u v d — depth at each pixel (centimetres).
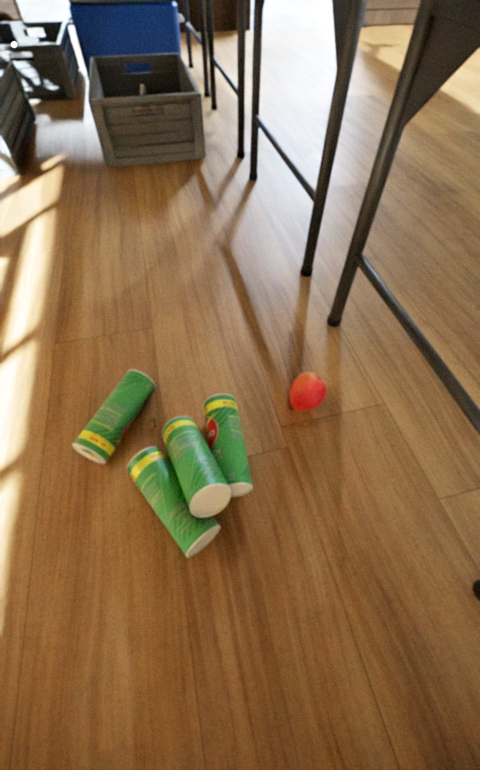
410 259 102.1
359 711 44.3
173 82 163.7
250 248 104.5
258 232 109.8
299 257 102.1
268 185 128.5
